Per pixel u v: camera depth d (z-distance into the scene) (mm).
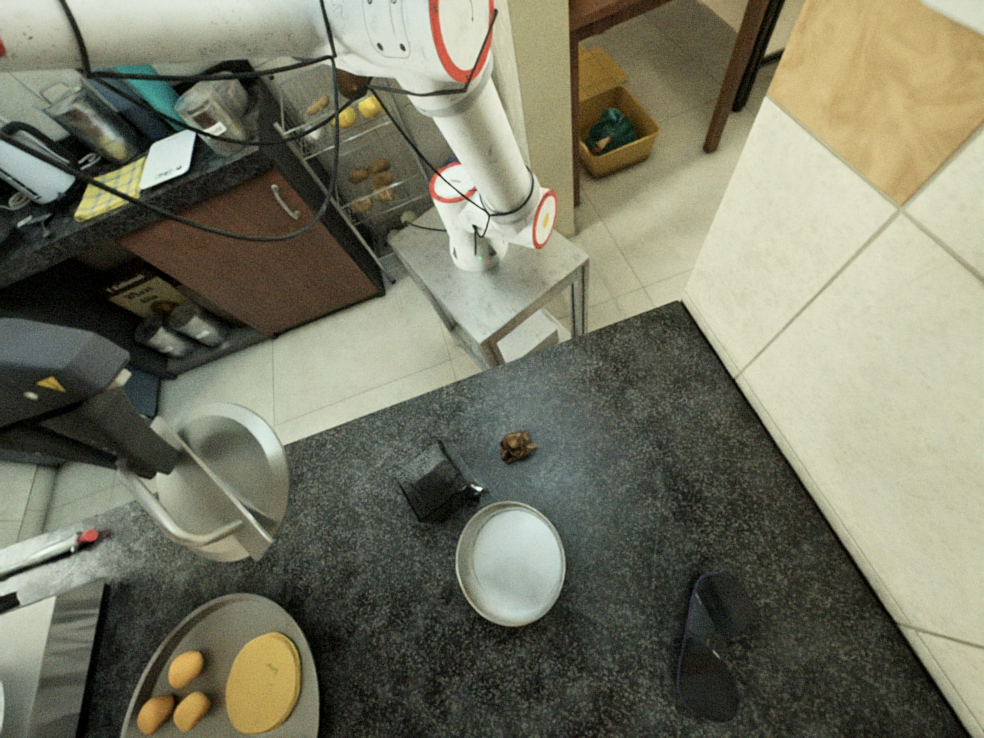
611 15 1169
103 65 313
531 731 439
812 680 403
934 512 318
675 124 1855
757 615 434
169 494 332
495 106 512
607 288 1576
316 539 591
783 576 443
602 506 517
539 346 1289
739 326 488
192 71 1246
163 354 1915
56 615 554
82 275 1671
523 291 902
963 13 192
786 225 358
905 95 235
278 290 1605
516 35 996
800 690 402
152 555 646
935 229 245
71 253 1205
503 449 538
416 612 517
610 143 1820
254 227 1329
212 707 525
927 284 261
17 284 1429
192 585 608
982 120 207
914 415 304
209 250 1357
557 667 457
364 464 623
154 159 1186
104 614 623
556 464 553
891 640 401
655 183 1738
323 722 490
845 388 361
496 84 1399
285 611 536
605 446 547
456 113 474
